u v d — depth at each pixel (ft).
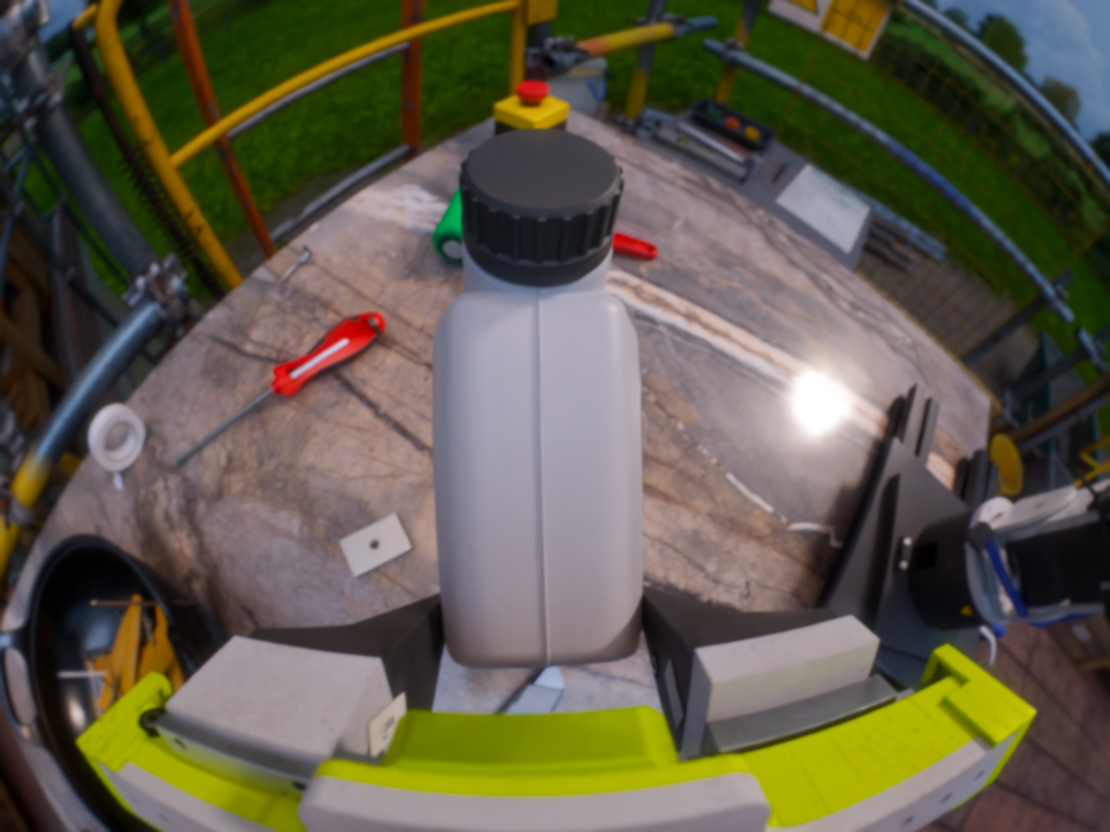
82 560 0.639
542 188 0.300
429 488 1.058
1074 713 2.557
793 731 0.196
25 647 0.400
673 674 0.291
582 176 0.310
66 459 1.596
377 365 1.181
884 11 2.003
